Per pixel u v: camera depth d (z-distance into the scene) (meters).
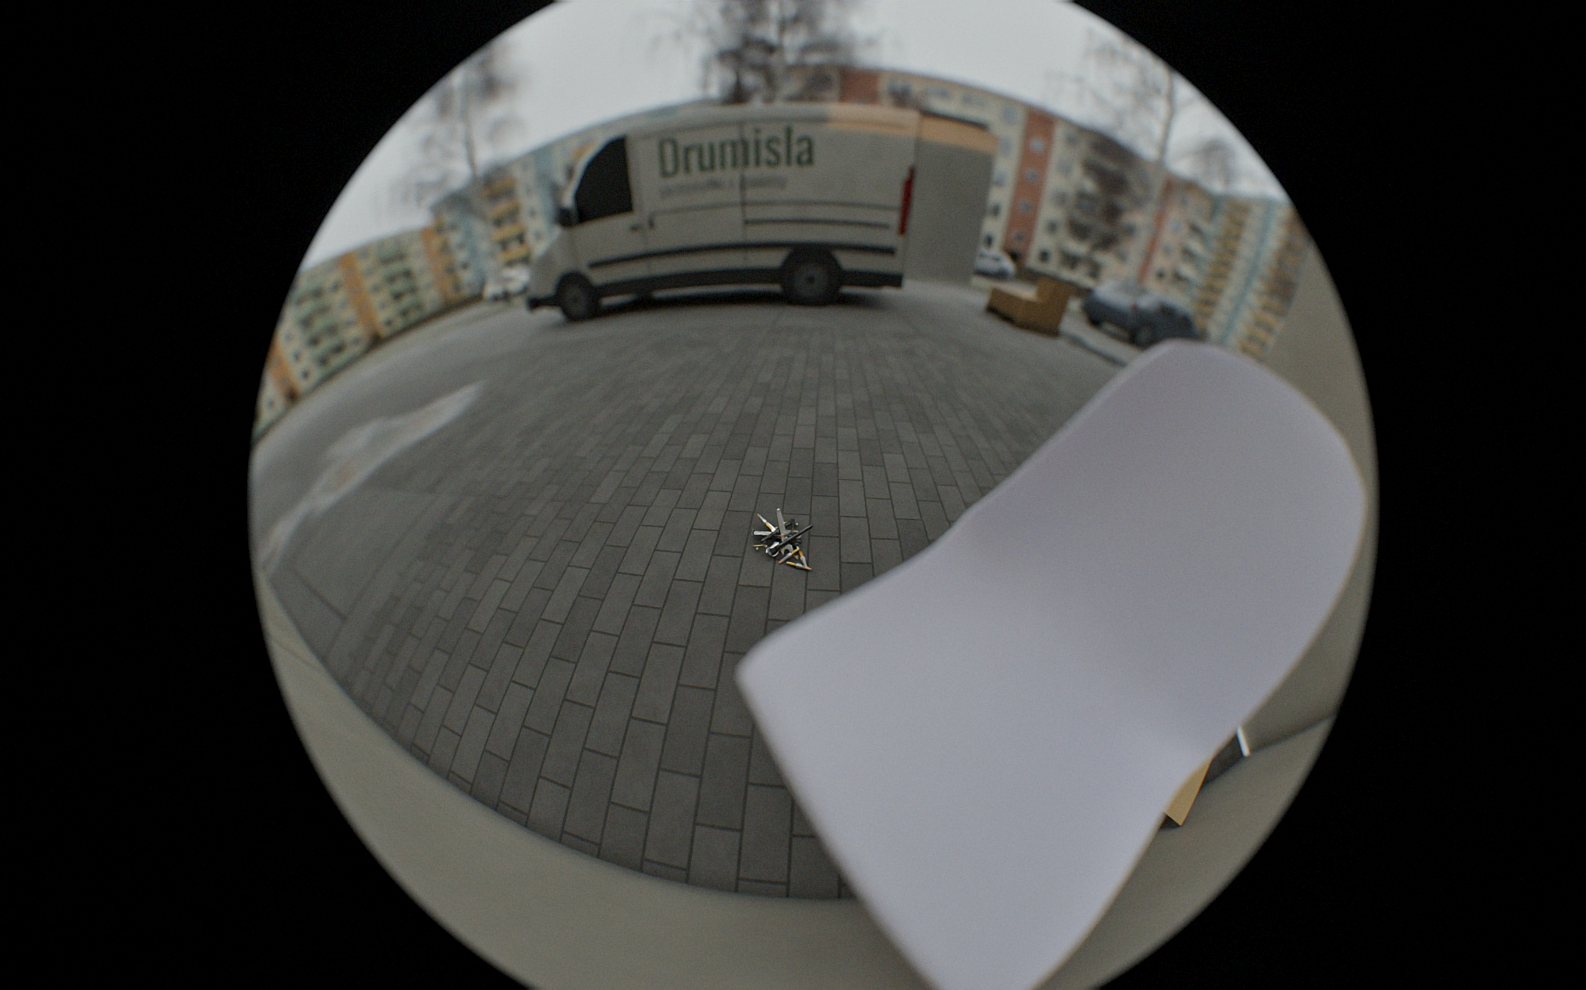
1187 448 0.230
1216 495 0.209
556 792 0.449
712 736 0.596
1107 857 0.143
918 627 0.357
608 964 0.110
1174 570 0.250
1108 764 0.225
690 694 0.660
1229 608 0.189
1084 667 0.312
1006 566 0.410
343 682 0.394
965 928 0.123
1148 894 0.131
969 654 0.341
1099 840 0.161
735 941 0.214
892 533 1.040
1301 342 0.298
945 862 0.171
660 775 0.522
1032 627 0.363
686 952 0.171
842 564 0.948
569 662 0.674
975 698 0.300
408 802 0.193
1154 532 0.270
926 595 0.384
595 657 0.695
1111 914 0.134
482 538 0.932
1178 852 0.181
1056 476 0.341
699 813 0.477
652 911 0.247
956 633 0.360
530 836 0.343
